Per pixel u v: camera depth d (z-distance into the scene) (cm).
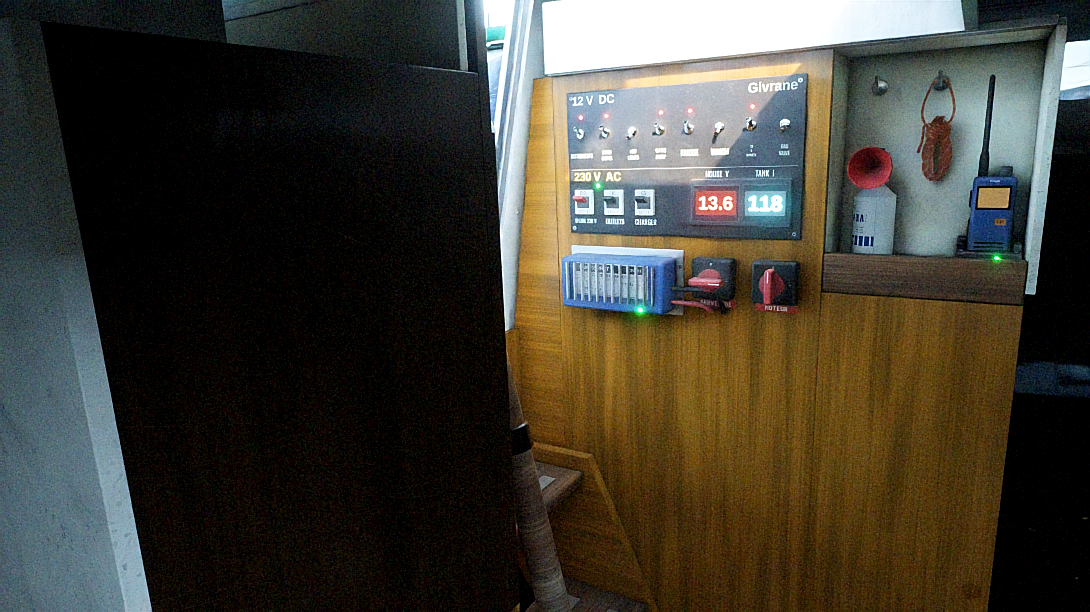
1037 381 225.7
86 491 33.1
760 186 113.0
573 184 131.7
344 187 43.1
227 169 36.3
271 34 61.2
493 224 56.9
